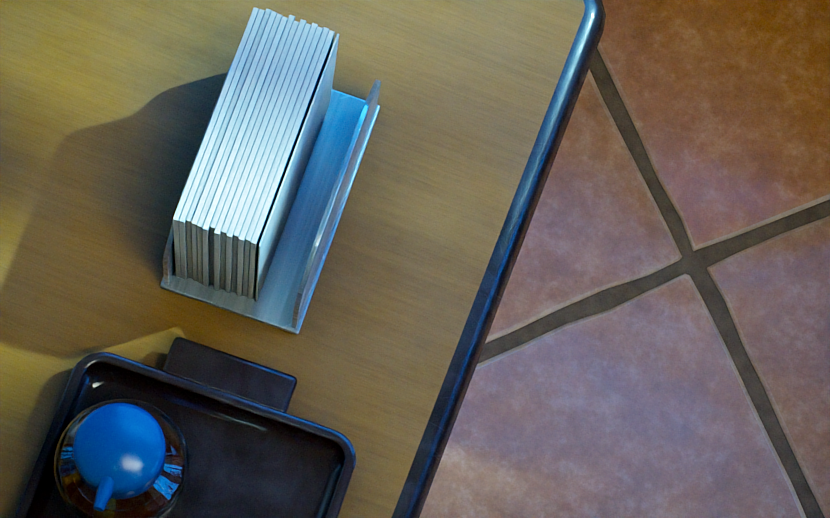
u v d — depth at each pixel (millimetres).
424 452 1136
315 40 1085
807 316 1927
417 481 1133
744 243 1941
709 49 1982
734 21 1991
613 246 1930
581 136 1953
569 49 1197
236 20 1187
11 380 1129
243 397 1119
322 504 1119
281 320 1144
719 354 1912
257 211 1062
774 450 1895
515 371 1895
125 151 1164
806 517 1883
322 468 1125
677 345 1911
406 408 1141
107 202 1156
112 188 1158
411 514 1130
